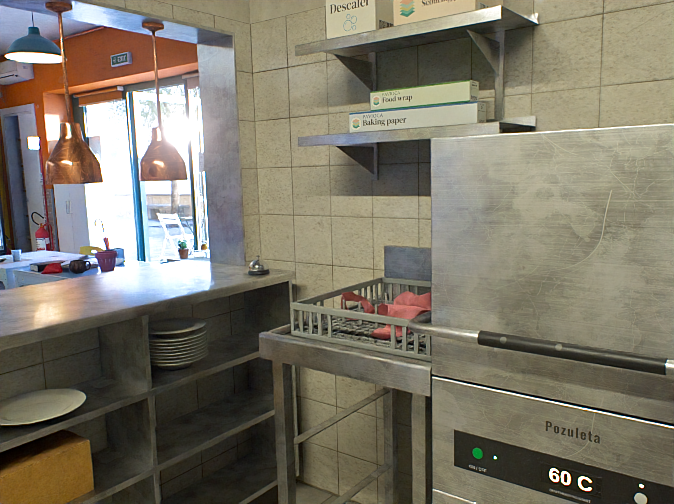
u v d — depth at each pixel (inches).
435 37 76.51
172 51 241.53
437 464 55.76
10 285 170.98
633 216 42.79
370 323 72.52
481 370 51.58
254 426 104.80
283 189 99.73
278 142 99.01
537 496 50.20
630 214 42.89
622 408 44.99
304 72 93.82
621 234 43.42
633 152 42.25
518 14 66.19
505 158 47.83
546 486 49.56
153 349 81.02
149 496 78.40
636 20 65.48
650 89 65.53
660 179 41.46
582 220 44.92
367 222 90.39
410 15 72.17
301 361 64.49
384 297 84.79
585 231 44.89
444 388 54.22
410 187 85.12
